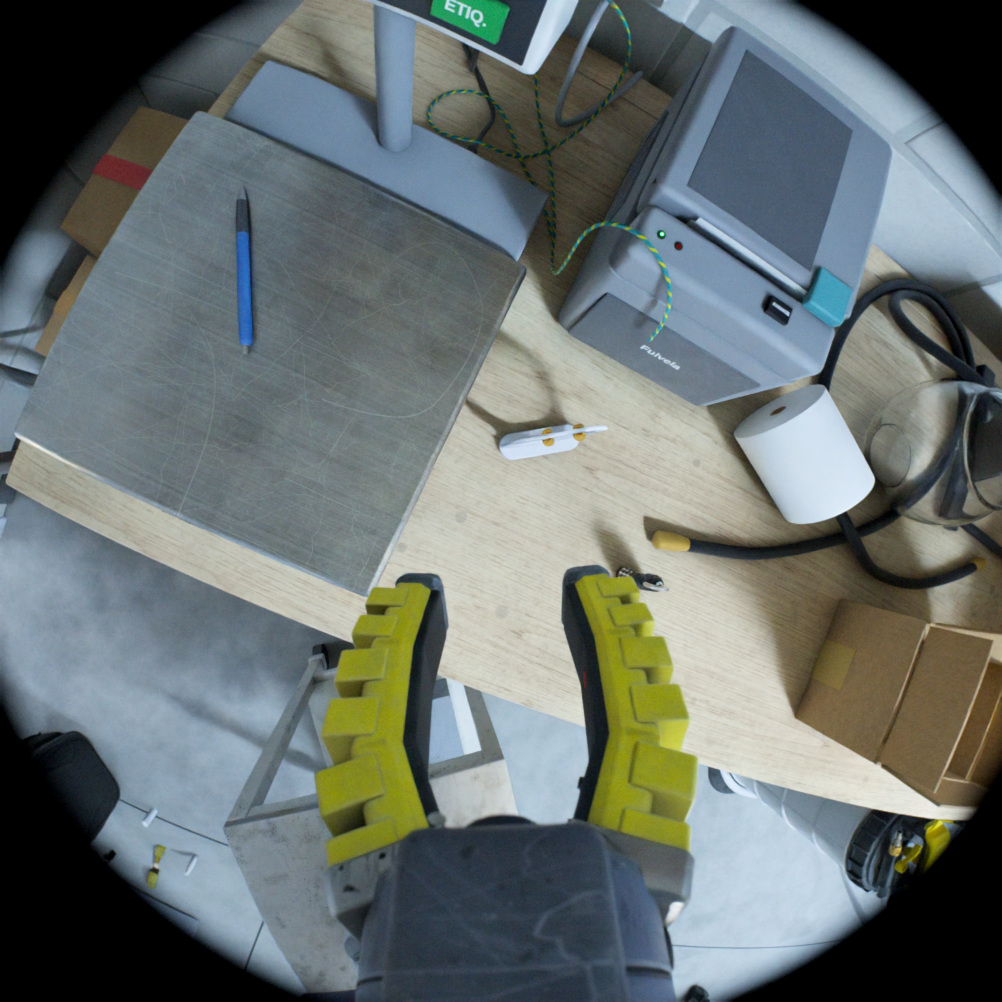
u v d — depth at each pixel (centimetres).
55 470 36.8
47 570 110.6
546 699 46.2
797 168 32.7
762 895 157.9
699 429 49.7
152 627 116.8
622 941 5.8
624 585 13.3
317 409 36.5
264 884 55.7
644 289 34.2
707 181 30.9
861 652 48.3
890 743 40.8
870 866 92.1
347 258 36.9
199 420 34.6
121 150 78.5
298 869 56.8
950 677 37.9
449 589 44.2
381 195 37.4
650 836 7.7
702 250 31.7
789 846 159.9
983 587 60.1
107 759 113.1
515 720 137.6
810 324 33.7
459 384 38.8
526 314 45.7
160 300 33.9
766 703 51.7
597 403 47.3
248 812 58.3
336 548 36.8
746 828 155.4
